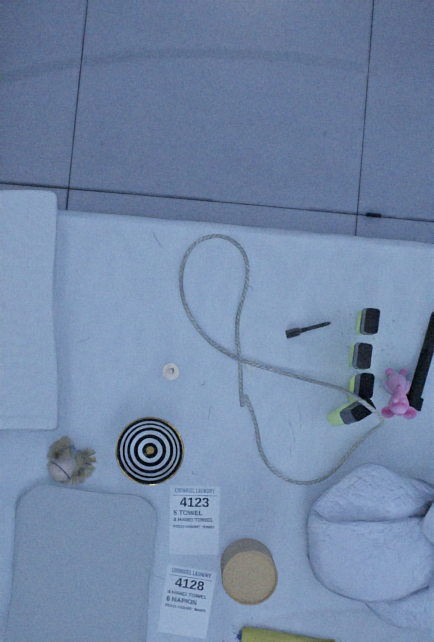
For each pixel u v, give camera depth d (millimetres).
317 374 2310
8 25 3176
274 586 2150
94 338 2311
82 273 2313
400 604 2209
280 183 3169
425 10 3180
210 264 2314
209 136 3171
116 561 2287
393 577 2193
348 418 2207
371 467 2242
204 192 3168
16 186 3167
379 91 3175
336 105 3174
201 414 2308
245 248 2315
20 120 3171
